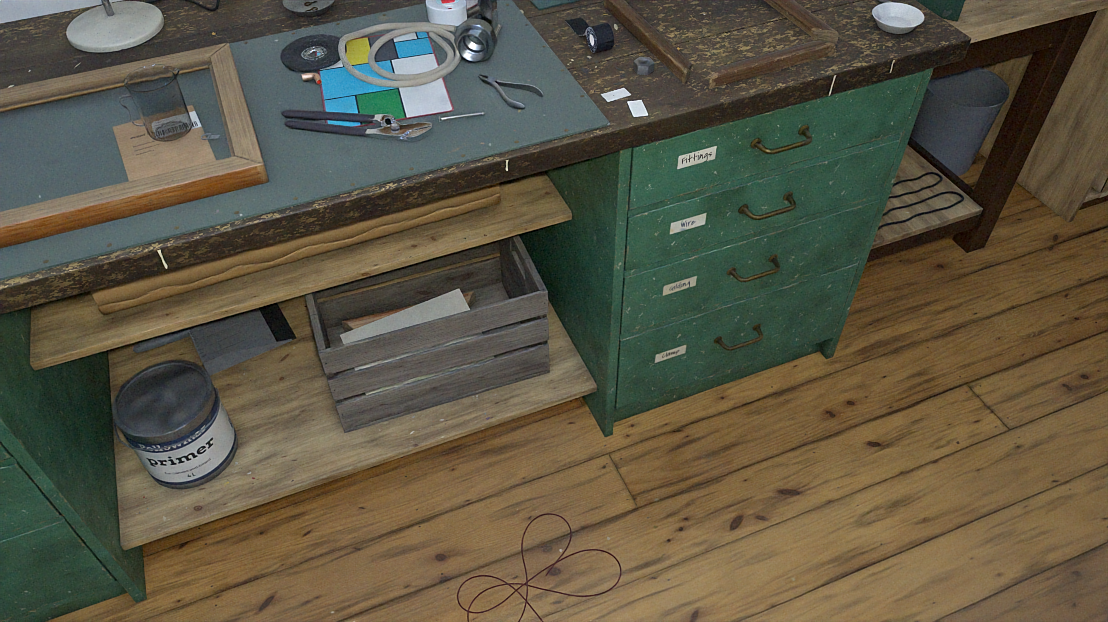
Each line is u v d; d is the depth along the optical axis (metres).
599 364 1.893
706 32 1.545
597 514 1.887
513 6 1.617
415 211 1.696
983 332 2.230
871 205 1.795
